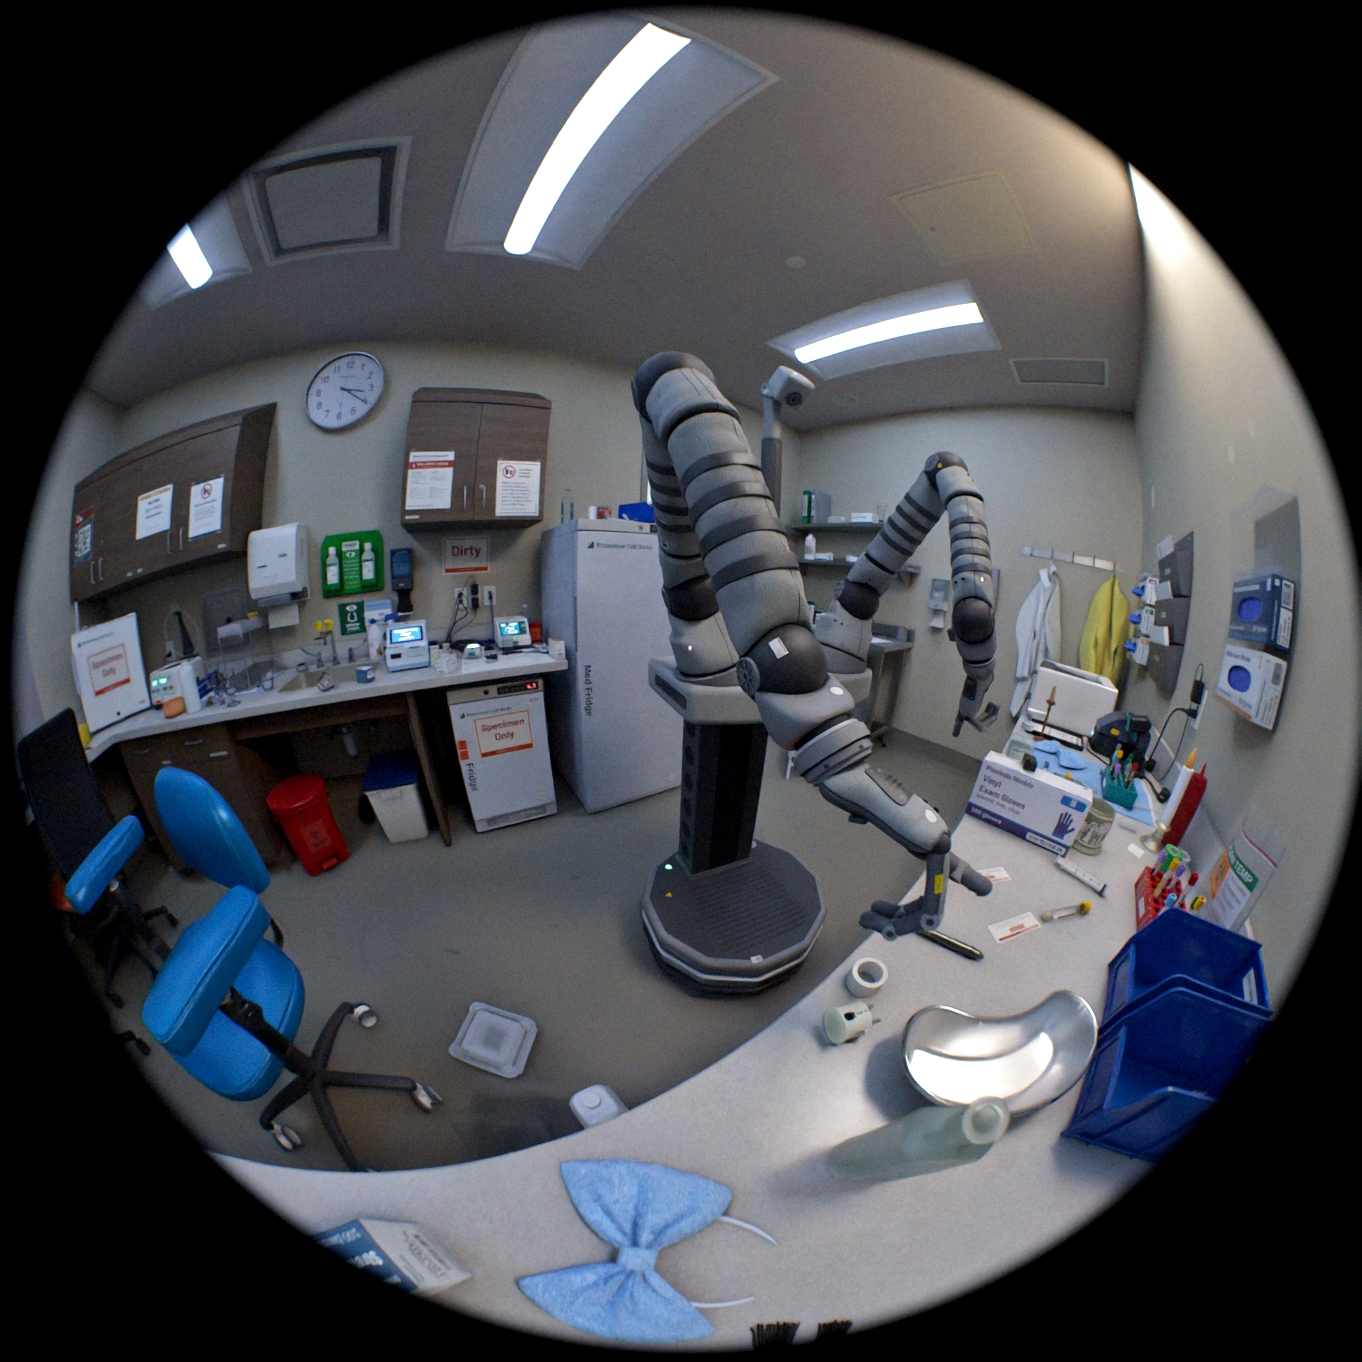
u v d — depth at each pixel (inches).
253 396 27.88
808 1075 8.24
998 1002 8.99
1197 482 12.78
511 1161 4.12
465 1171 3.13
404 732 72.92
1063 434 51.24
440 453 51.39
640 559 67.42
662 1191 3.75
